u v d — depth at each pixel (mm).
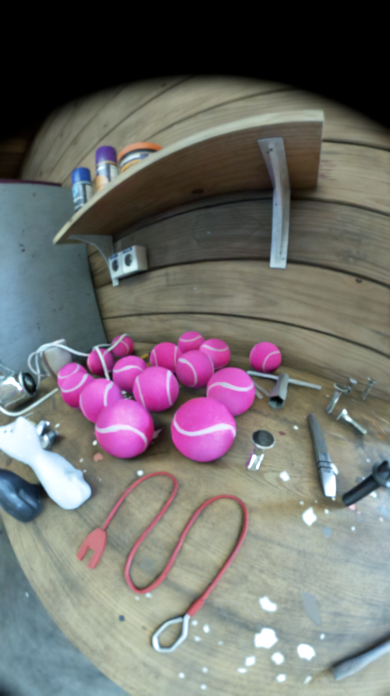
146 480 162
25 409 260
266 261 242
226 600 80
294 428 212
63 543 103
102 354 311
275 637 53
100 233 265
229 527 126
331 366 311
